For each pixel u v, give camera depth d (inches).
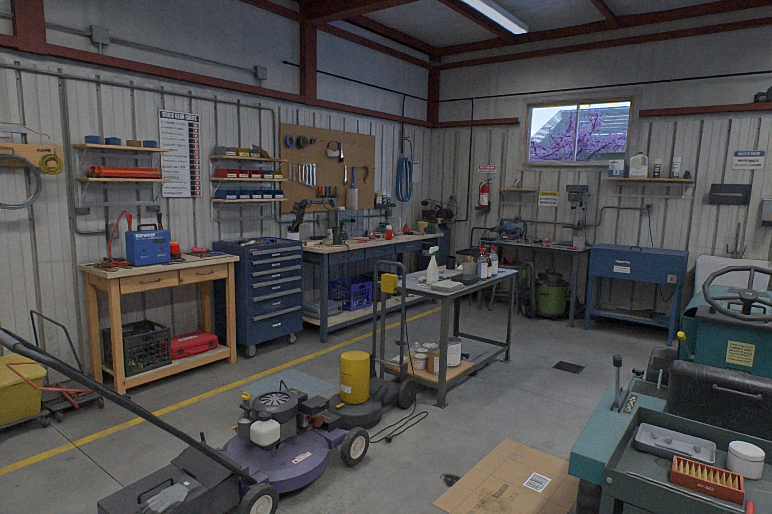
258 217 178.52
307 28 183.72
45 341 128.30
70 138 127.53
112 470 99.24
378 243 196.38
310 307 188.38
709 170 189.65
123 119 137.46
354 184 215.52
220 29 158.41
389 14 204.10
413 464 103.99
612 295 216.48
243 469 84.05
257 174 167.29
